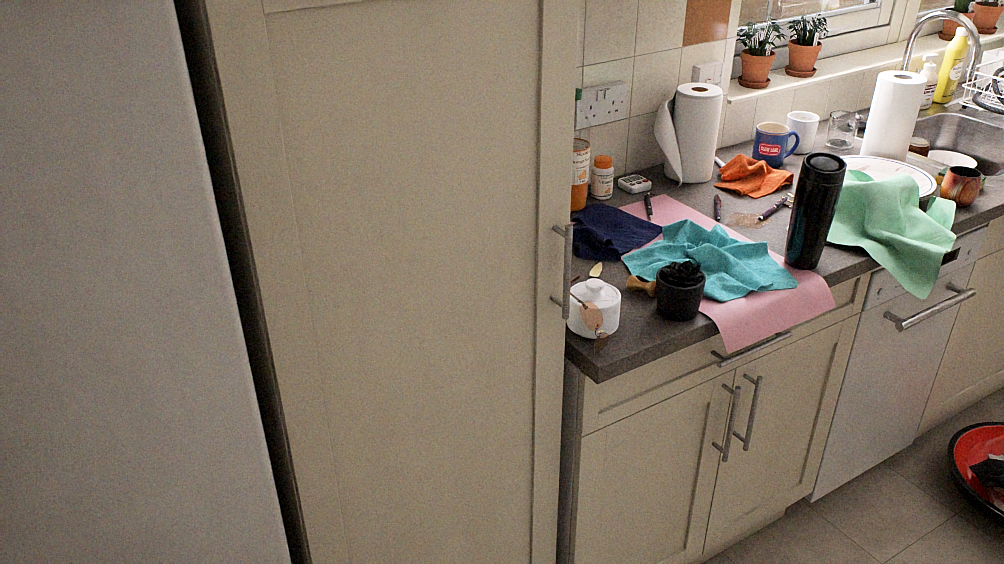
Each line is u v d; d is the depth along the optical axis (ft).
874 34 8.348
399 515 4.490
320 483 4.034
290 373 3.642
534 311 4.342
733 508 6.396
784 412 6.141
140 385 2.922
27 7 2.235
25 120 2.354
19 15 2.233
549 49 3.611
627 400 4.965
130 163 2.563
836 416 6.575
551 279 4.266
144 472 3.092
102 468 2.989
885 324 6.314
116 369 2.846
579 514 5.219
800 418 6.324
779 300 5.075
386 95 3.315
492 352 4.310
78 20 2.313
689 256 5.376
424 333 3.996
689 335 4.790
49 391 2.752
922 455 8.080
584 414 4.776
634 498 5.540
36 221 2.491
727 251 5.474
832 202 5.094
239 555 3.534
